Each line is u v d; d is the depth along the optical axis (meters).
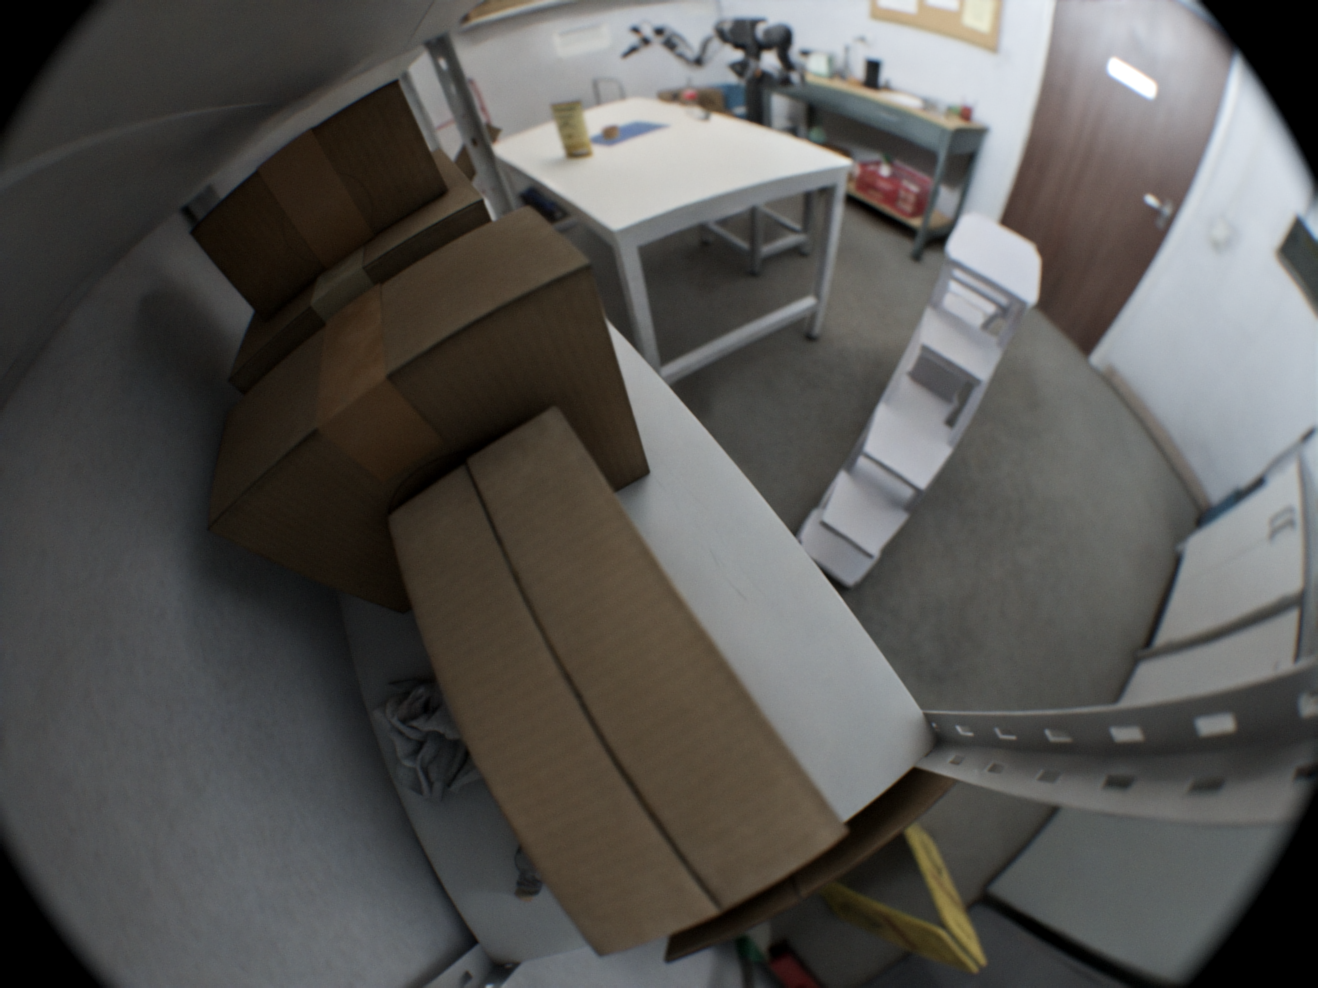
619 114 1.412
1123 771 0.064
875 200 1.846
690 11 1.764
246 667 0.215
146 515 0.167
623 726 0.155
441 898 0.228
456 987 0.139
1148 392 1.053
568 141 1.093
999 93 0.917
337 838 0.190
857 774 0.240
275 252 0.201
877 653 0.279
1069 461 1.182
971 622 1.039
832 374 1.541
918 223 1.713
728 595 0.321
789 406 1.501
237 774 0.148
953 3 0.669
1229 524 0.488
